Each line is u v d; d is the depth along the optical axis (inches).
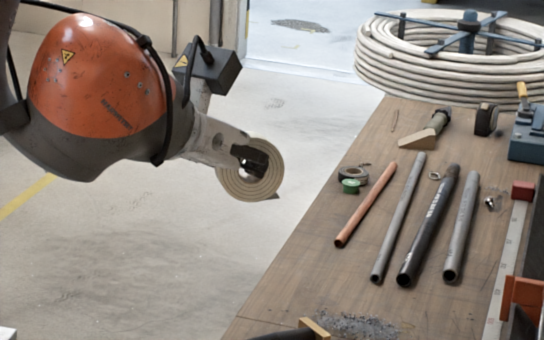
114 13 235.22
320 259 73.88
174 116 46.42
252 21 262.81
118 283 140.21
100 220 156.92
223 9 228.07
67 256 146.16
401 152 93.15
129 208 161.25
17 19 242.18
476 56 110.51
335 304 68.34
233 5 224.56
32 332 128.14
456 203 83.93
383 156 92.04
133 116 43.52
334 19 269.27
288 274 71.62
